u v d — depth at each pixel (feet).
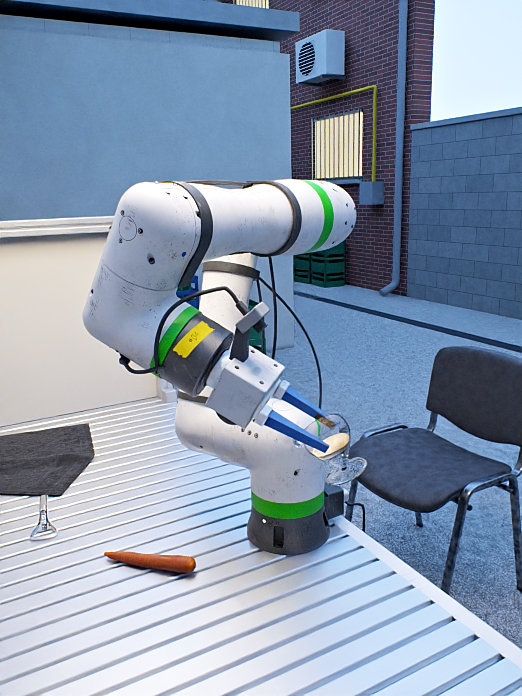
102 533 3.714
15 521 3.884
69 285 5.556
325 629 2.843
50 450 4.930
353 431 11.688
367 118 26.645
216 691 2.508
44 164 13.885
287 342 18.052
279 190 2.965
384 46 25.030
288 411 3.383
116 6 13.698
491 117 20.774
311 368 15.924
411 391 13.883
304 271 31.646
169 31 14.736
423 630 2.823
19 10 13.426
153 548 3.539
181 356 2.423
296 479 3.352
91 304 2.489
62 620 2.959
